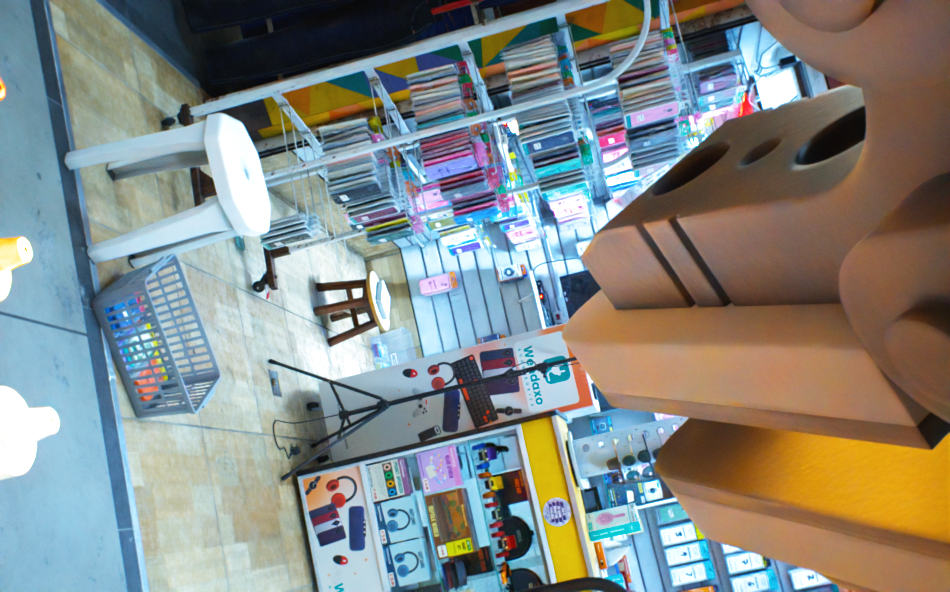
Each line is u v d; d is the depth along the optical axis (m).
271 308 4.728
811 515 0.076
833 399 0.064
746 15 4.333
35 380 2.755
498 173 4.357
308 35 4.427
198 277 3.989
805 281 0.066
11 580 2.462
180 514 3.368
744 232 0.067
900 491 0.071
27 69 3.124
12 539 2.502
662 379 0.080
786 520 0.079
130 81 3.830
